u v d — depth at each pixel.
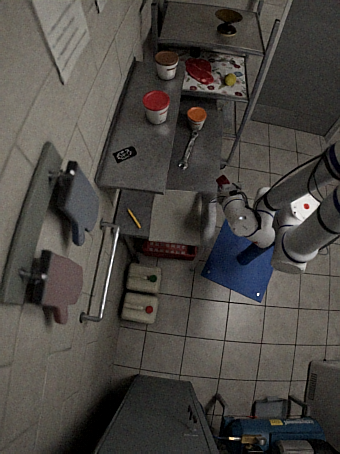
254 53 1.263
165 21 1.341
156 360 1.933
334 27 1.502
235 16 1.236
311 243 0.888
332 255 2.216
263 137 2.609
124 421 0.928
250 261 2.034
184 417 1.066
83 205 0.757
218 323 2.031
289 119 2.529
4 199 0.483
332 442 1.324
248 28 1.342
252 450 1.094
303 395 1.819
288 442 1.115
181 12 1.382
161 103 1.036
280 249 1.096
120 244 1.667
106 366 1.655
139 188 1.027
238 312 2.060
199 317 2.046
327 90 2.055
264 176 2.459
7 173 0.479
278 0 1.371
